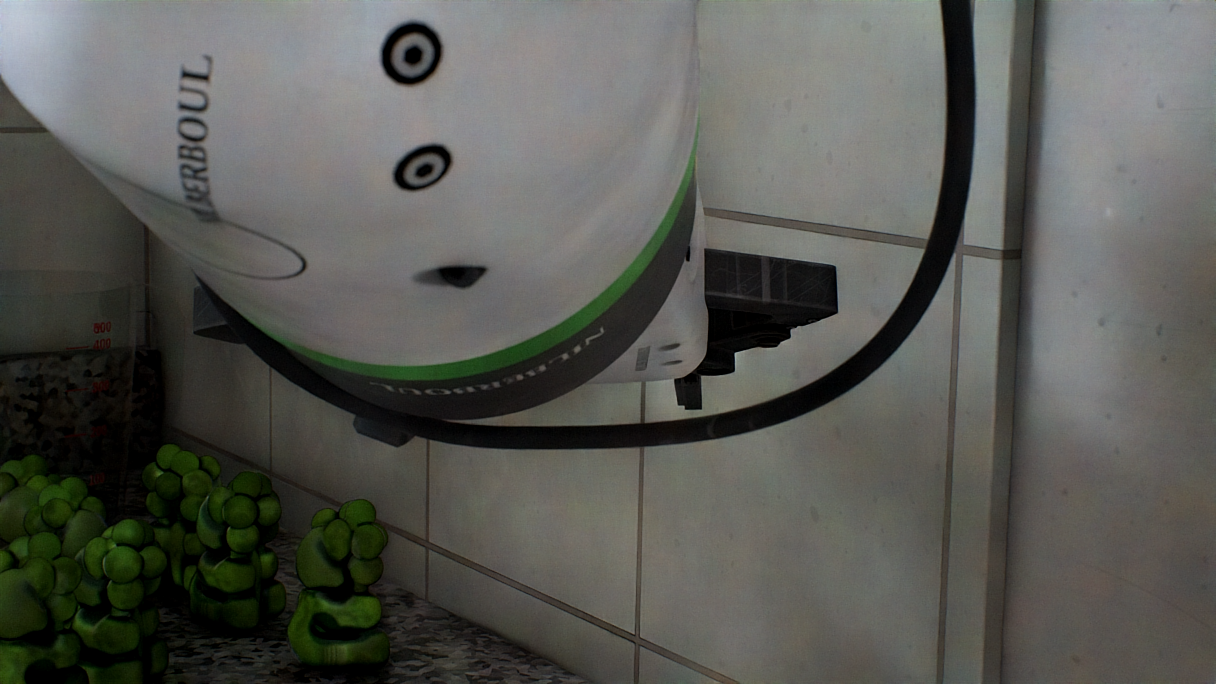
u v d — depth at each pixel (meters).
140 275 1.068
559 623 0.758
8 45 0.270
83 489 0.764
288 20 0.256
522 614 0.779
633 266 0.376
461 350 0.363
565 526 0.750
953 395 0.576
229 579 0.775
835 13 0.607
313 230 0.284
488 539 0.797
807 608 0.636
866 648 0.614
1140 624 0.535
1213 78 0.504
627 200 0.339
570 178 0.304
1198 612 0.519
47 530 0.755
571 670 0.753
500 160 0.283
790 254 0.632
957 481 0.577
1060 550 0.557
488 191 0.288
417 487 0.843
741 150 0.649
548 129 0.286
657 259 0.403
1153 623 0.531
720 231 0.661
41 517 0.754
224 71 0.258
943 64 0.571
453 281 0.321
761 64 0.638
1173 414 0.521
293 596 0.833
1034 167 0.556
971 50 0.338
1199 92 0.508
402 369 0.375
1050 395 0.556
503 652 0.765
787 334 0.552
